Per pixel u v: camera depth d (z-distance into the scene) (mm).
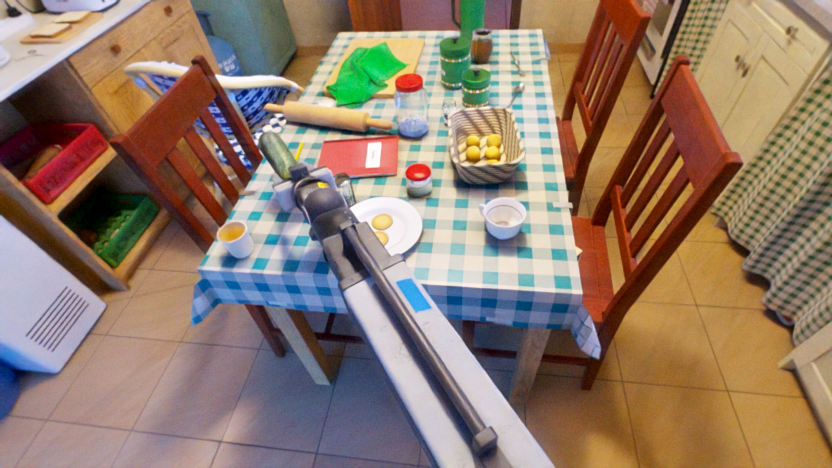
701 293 1618
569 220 909
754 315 1541
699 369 1421
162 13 1893
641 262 907
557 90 2676
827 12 1223
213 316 1695
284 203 776
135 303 1764
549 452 1281
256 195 1033
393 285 529
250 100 1455
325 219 636
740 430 1287
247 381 1499
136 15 1753
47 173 1471
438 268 845
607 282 1150
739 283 1637
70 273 1579
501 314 857
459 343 470
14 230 1374
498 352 1305
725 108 1757
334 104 1298
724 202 1730
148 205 1938
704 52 1961
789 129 1437
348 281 536
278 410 1422
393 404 1410
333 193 679
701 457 1246
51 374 1569
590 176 2109
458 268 842
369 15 2337
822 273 1288
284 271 866
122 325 1695
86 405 1479
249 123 1539
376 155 1091
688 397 1363
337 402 1427
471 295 826
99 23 1607
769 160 1525
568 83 2724
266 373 1515
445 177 1032
